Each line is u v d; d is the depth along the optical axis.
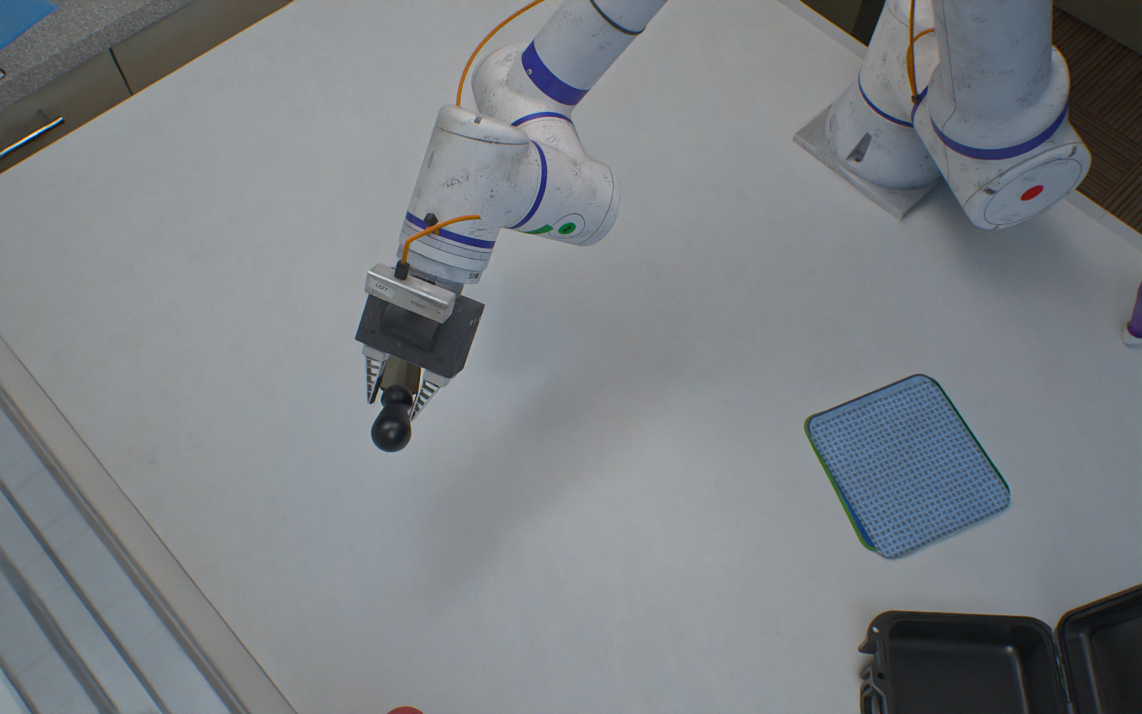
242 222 1.526
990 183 1.269
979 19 1.038
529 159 1.090
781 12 1.762
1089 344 1.453
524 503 1.321
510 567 1.279
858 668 1.228
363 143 1.604
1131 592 1.090
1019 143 1.207
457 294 1.114
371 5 1.751
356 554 1.284
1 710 0.202
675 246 1.520
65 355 1.412
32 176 1.560
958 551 1.301
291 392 1.391
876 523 1.306
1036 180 1.282
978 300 1.485
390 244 1.512
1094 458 1.367
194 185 1.558
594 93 1.664
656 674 1.220
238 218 1.530
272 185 1.561
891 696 1.145
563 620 1.249
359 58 1.691
